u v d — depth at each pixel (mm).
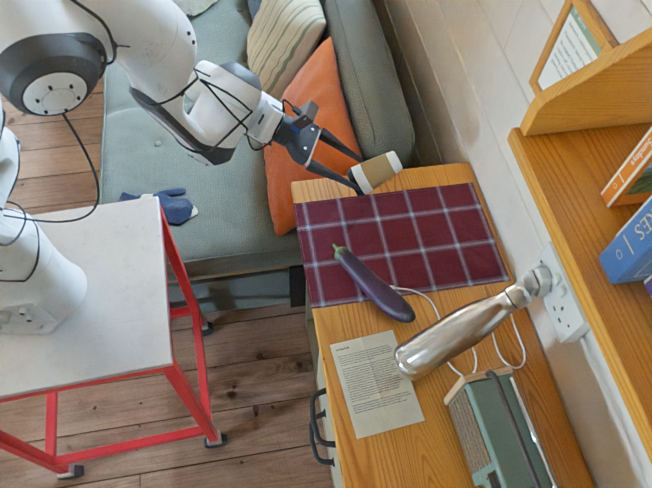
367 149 1330
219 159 968
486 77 1145
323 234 1171
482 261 1150
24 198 2161
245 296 1807
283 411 1774
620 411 840
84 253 1168
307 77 1472
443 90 1397
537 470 809
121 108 1846
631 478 835
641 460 805
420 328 1069
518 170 1060
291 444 1722
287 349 1881
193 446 1710
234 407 1774
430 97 1500
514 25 1005
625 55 574
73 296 1087
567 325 894
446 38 1331
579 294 568
